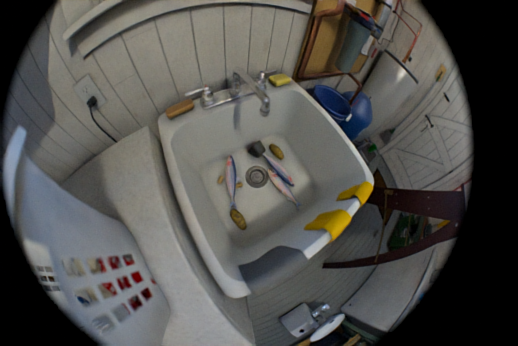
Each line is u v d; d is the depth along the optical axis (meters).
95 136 0.320
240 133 0.591
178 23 0.222
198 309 0.133
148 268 0.165
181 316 0.117
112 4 0.071
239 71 0.345
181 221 0.278
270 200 0.592
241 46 0.362
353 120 0.827
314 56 0.491
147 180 0.254
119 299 0.051
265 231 0.524
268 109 0.322
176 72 0.344
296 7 0.256
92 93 0.215
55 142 0.185
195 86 0.422
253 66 0.455
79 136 0.266
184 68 0.346
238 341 0.084
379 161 1.281
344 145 0.394
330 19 0.306
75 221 0.068
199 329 0.101
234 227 0.535
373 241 0.802
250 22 0.295
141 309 0.066
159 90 0.362
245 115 0.512
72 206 0.076
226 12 0.243
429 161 0.458
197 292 0.154
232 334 0.098
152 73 0.303
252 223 0.543
